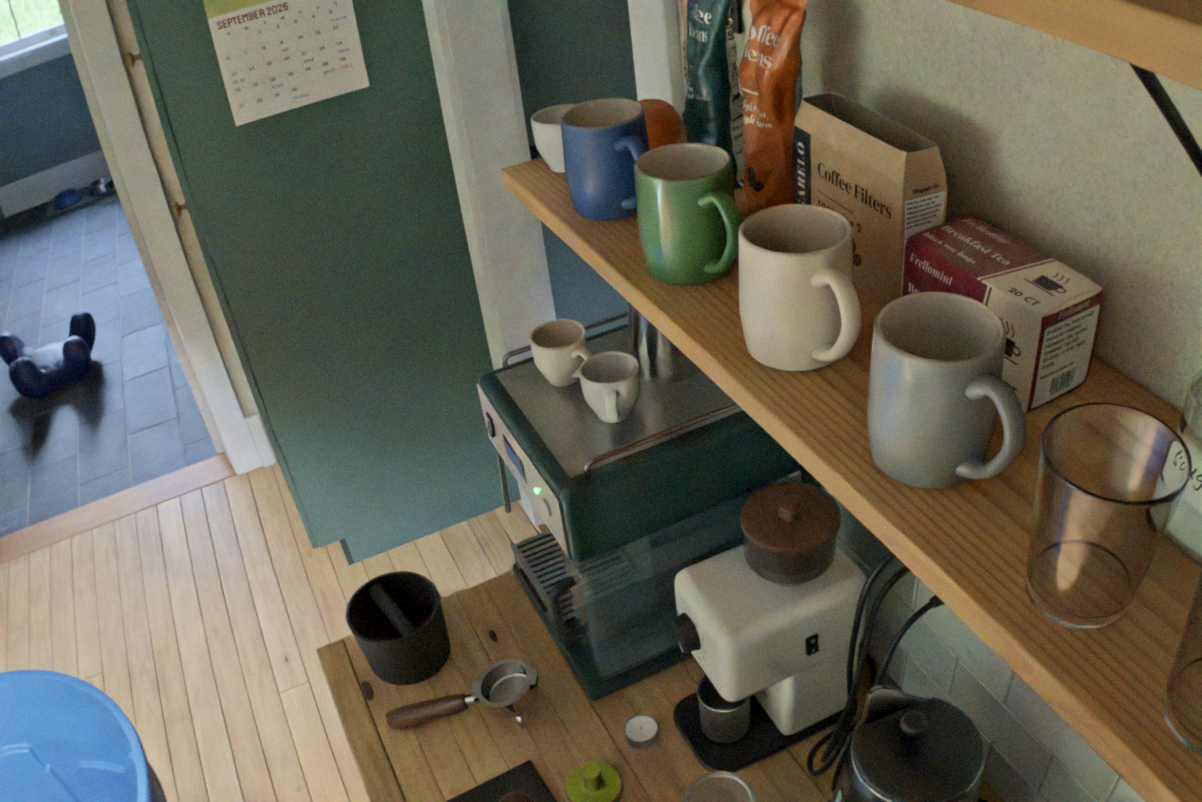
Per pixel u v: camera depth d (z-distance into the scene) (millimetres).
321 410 2403
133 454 3210
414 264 2321
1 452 3306
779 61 778
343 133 2076
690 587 987
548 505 1007
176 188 2536
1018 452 526
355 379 2404
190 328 2741
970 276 634
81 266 4557
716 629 941
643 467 987
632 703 1156
